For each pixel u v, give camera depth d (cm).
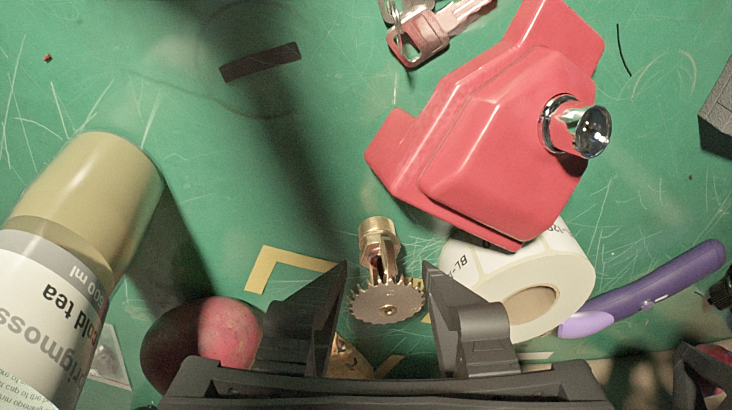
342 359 25.8
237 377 11.7
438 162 16.3
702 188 25.0
